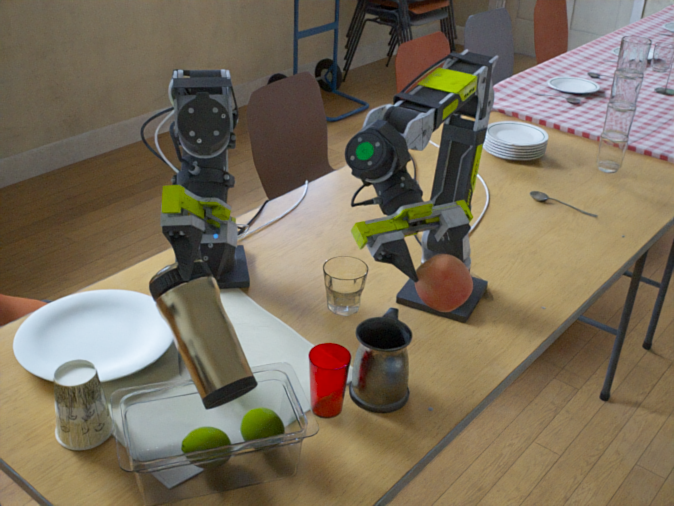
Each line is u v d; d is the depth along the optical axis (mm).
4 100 3384
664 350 2650
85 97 3692
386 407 1260
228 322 973
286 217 1819
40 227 3206
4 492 2018
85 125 3746
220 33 4202
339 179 2005
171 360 1353
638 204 1948
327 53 4947
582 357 2599
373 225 1111
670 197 1990
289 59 4694
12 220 3247
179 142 1028
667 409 2393
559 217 1871
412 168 2081
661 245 3276
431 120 1179
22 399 1256
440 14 4713
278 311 1493
